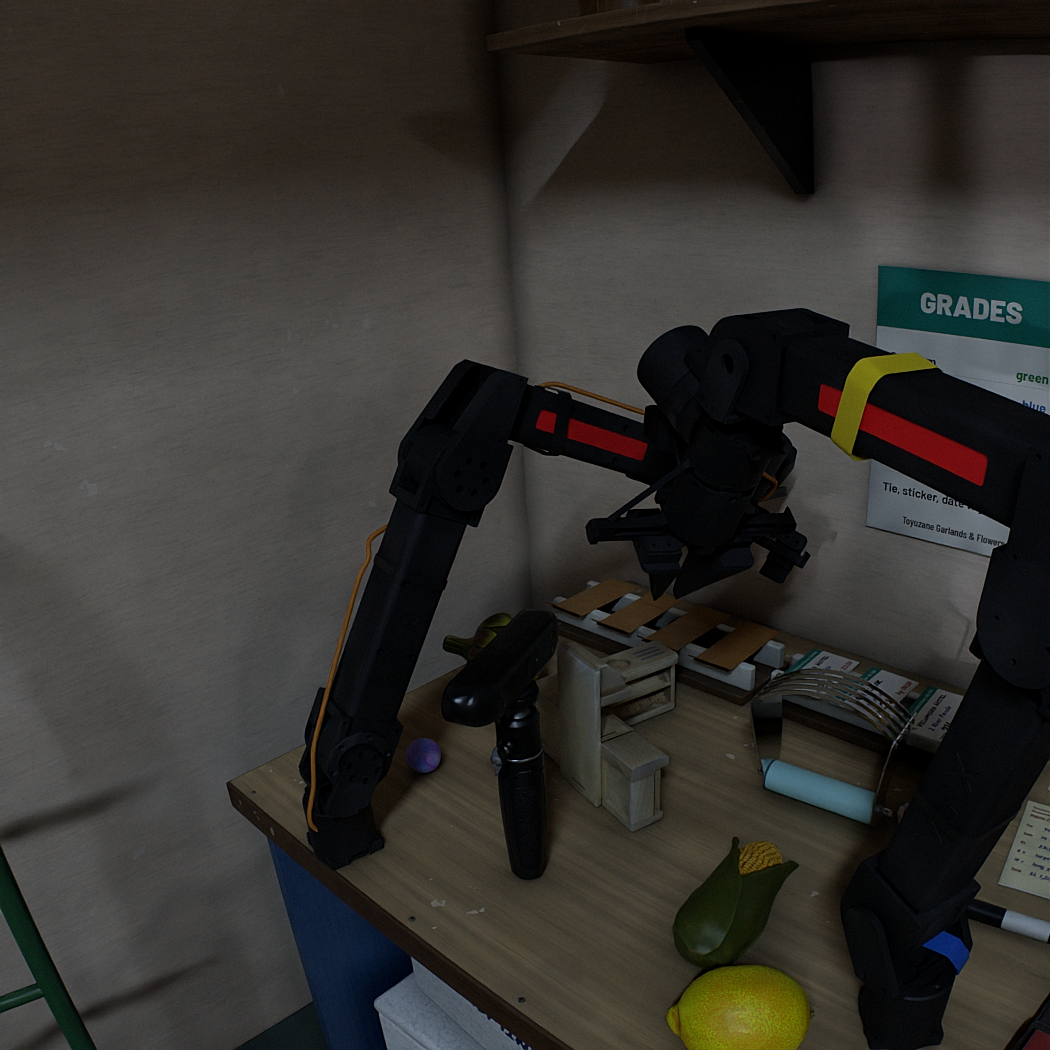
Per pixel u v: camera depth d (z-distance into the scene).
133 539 1.021
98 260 0.915
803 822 0.827
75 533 0.969
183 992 1.195
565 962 0.693
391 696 0.789
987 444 0.424
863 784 0.870
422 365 1.259
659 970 0.678
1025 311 0.833
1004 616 0.417
